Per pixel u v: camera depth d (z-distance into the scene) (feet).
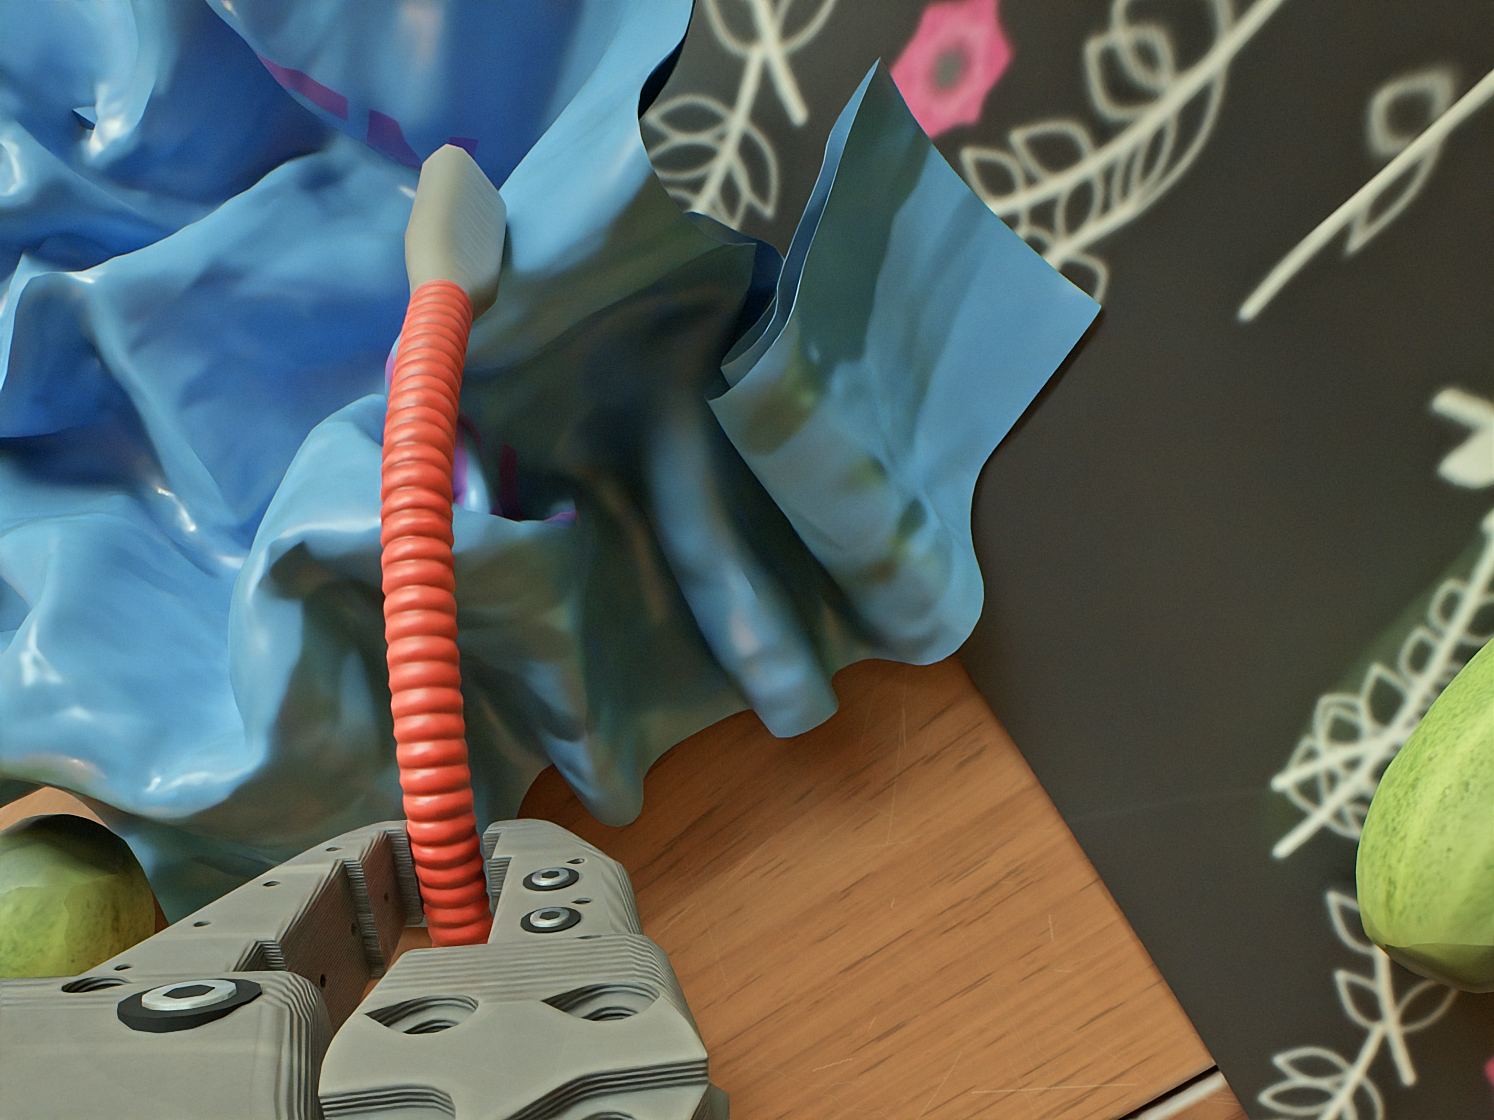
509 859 0.411
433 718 0.426
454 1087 0.204
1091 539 0.721
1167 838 0.766
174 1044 0.228
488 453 0.666
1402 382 0.659
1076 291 0.674
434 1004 0.236
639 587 0.759
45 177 0.683
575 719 0.712
